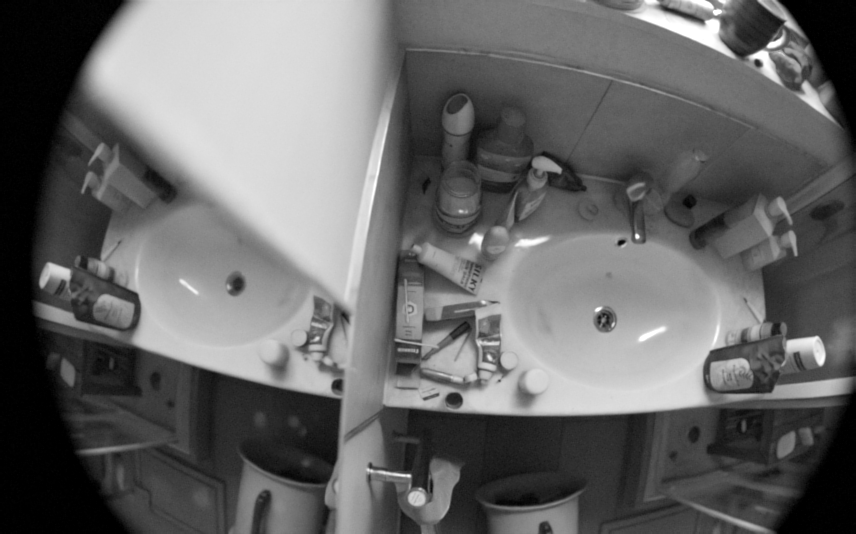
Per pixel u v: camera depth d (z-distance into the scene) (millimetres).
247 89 139
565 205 742
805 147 474
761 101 421
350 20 254
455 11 408
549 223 729
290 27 162
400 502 552
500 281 694
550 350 743
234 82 127
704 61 395
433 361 651
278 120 179
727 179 659
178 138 97
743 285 713
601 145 648
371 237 428
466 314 640
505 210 649
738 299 703
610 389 649
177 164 66
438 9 406
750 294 708
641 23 359
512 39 448
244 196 152
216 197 86
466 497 1279
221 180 130
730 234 665
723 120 491
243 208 153
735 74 393
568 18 394
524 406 634
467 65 497
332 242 312
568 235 725
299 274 156
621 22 368
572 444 1348
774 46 322
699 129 534
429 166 753
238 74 128
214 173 124
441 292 685
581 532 1233
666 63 426
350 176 344
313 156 241
